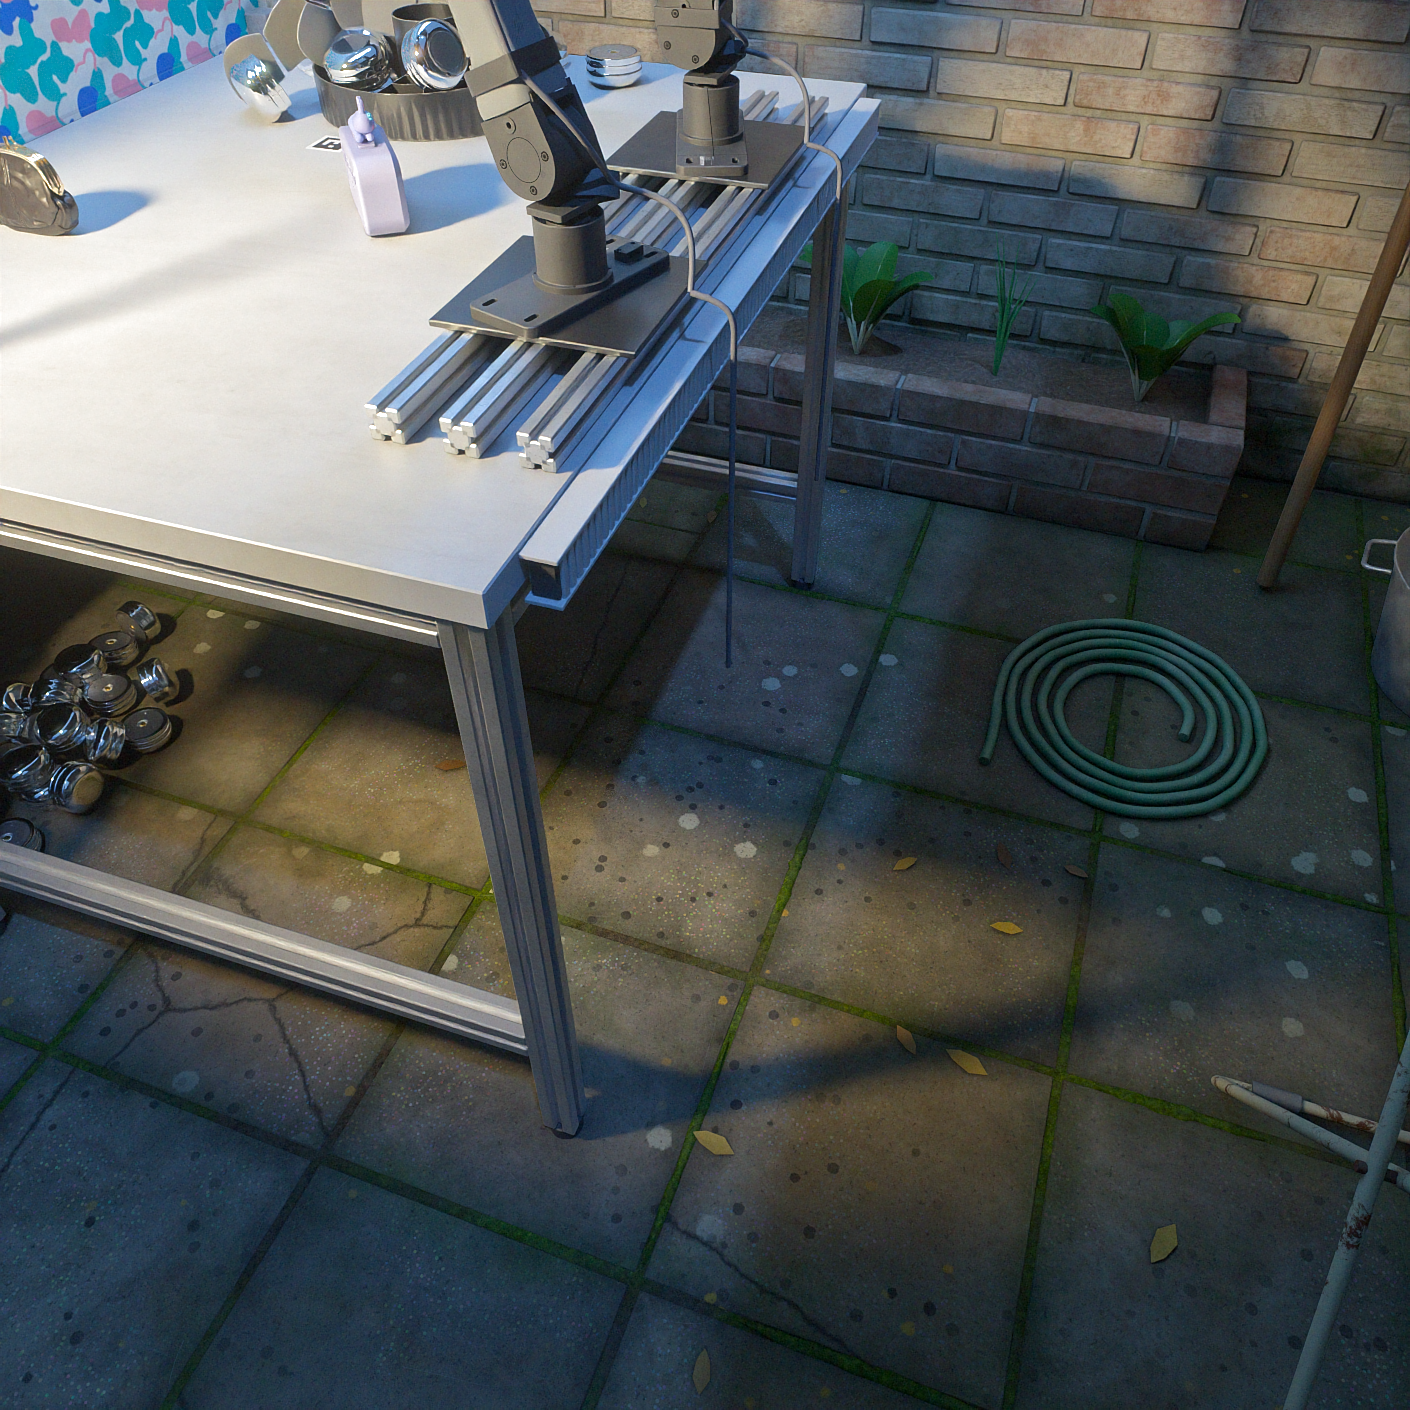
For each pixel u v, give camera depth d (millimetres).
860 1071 1419
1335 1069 1419
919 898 1607
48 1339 1203
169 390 955
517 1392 1166
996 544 2200
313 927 1574
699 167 1195
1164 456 2079
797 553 2045
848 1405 1158
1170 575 2129
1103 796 1736
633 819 1712
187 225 1204
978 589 2101
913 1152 1346
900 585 2112
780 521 2255
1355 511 2278
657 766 1788
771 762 1794
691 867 1647
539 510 829
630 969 1526
